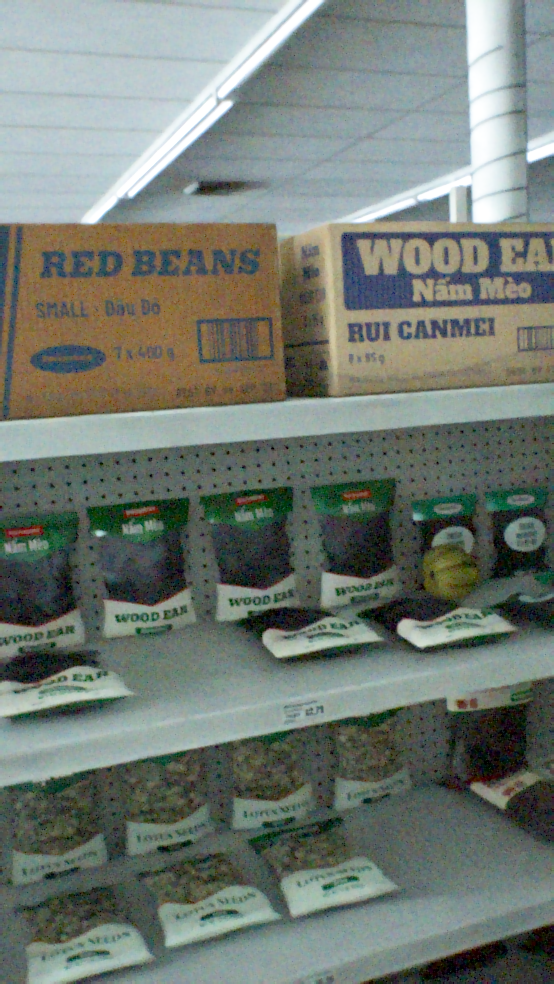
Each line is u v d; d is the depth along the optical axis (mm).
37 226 956
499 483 1682
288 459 1533
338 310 1078
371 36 4005
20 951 1247
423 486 1627
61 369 978
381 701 1177
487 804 1581
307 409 1047
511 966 1709
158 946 1240
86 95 4607
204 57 4154
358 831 1515
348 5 3647
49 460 1397
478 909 1282
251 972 1176
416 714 1670
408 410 1092
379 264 1090
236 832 1535
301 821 1559
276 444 1523
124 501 1443
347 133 5667
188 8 3588
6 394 961
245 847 1485
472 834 1484
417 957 1237
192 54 4105
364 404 1072
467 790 1636
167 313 1012
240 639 1384
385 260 1092
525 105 2424
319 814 1580
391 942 1220
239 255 1034
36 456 942
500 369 1163
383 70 4486
